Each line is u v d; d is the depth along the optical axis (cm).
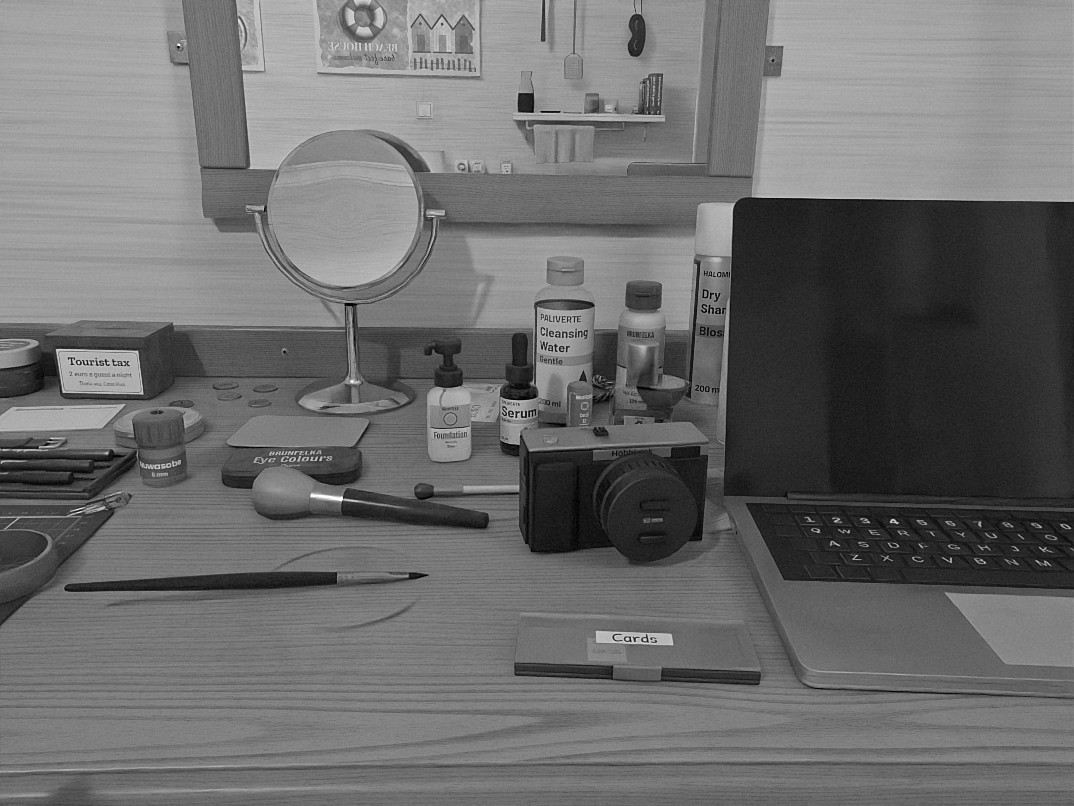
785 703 43.5
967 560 55.6
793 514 61.8
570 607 51.7
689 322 89.1
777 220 63.7
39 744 40.0
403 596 52.6
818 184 93.7
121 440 75.1
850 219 63.7
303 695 43.5
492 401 87.7
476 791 38.0
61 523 60.8
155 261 93.8
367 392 86.8
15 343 89.9
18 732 40.8
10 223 92.1
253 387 92.0
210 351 95.1
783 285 63.9
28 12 86.3
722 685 44.8
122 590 49.2
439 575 55.1
